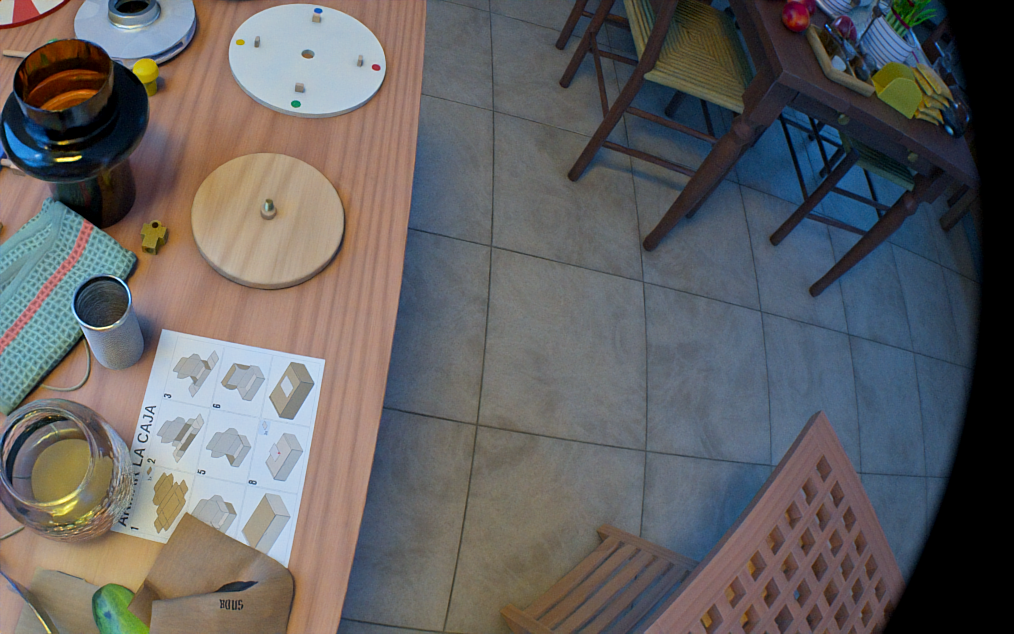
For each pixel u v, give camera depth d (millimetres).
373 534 1255
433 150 1726
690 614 587
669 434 1316
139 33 829
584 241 1583
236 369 642
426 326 1480
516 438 1341
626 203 1642
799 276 1511
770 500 644
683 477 1260
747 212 1627
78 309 586
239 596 497
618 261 1552
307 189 724
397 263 696
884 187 1688
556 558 1201
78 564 549
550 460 1311
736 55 1328
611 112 1441
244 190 724
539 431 1345
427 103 1808
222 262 682
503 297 1511
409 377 1421
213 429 612
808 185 1683
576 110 1807
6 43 873
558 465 1304
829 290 1481
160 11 847
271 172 736
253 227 701
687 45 1339
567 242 1582
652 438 1316
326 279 689
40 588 534
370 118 794
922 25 2382
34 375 623
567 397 1381
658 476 1269
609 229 1600
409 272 1548
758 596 581
